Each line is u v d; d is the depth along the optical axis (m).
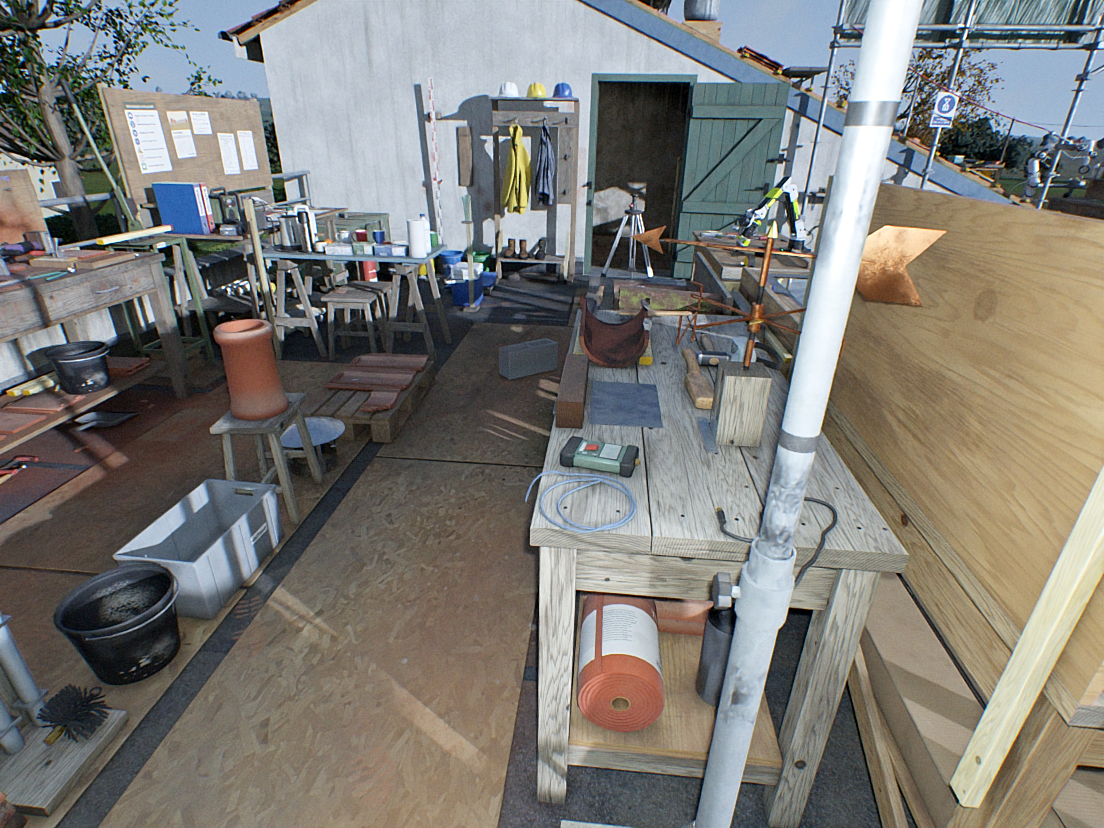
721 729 0.827
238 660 1.829
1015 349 0.918
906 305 1.258
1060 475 0.815
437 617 2.006
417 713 1.674
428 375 3.728
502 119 6.219
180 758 1.542
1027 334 0.894
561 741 1.364
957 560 1.035
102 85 3.619
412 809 1.436
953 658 1.534
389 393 3.236
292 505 2.422
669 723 1.423
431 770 1.525
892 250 1.127
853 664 1.392
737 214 6.460
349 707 1.687
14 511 2.527
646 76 6.111
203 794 1.460
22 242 3.102
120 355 3.962
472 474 2.850
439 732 1.622
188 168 4.373
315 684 1.755
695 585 1.162
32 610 2.000
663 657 1.603
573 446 1.278
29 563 2.215
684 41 5.931
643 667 1.339
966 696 1.397
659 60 6.040
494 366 4.174
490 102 6.351
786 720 1.340
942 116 5.882
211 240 4.174
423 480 2.793
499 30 6.060
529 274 6.977
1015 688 0.839
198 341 3.993
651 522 1.094
